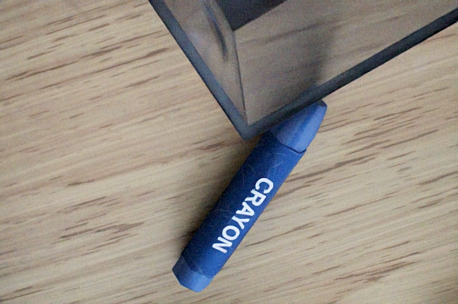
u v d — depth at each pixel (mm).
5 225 294
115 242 299
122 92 273
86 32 264
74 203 291
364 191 295
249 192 277
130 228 297
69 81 271
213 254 287
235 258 305
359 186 294
